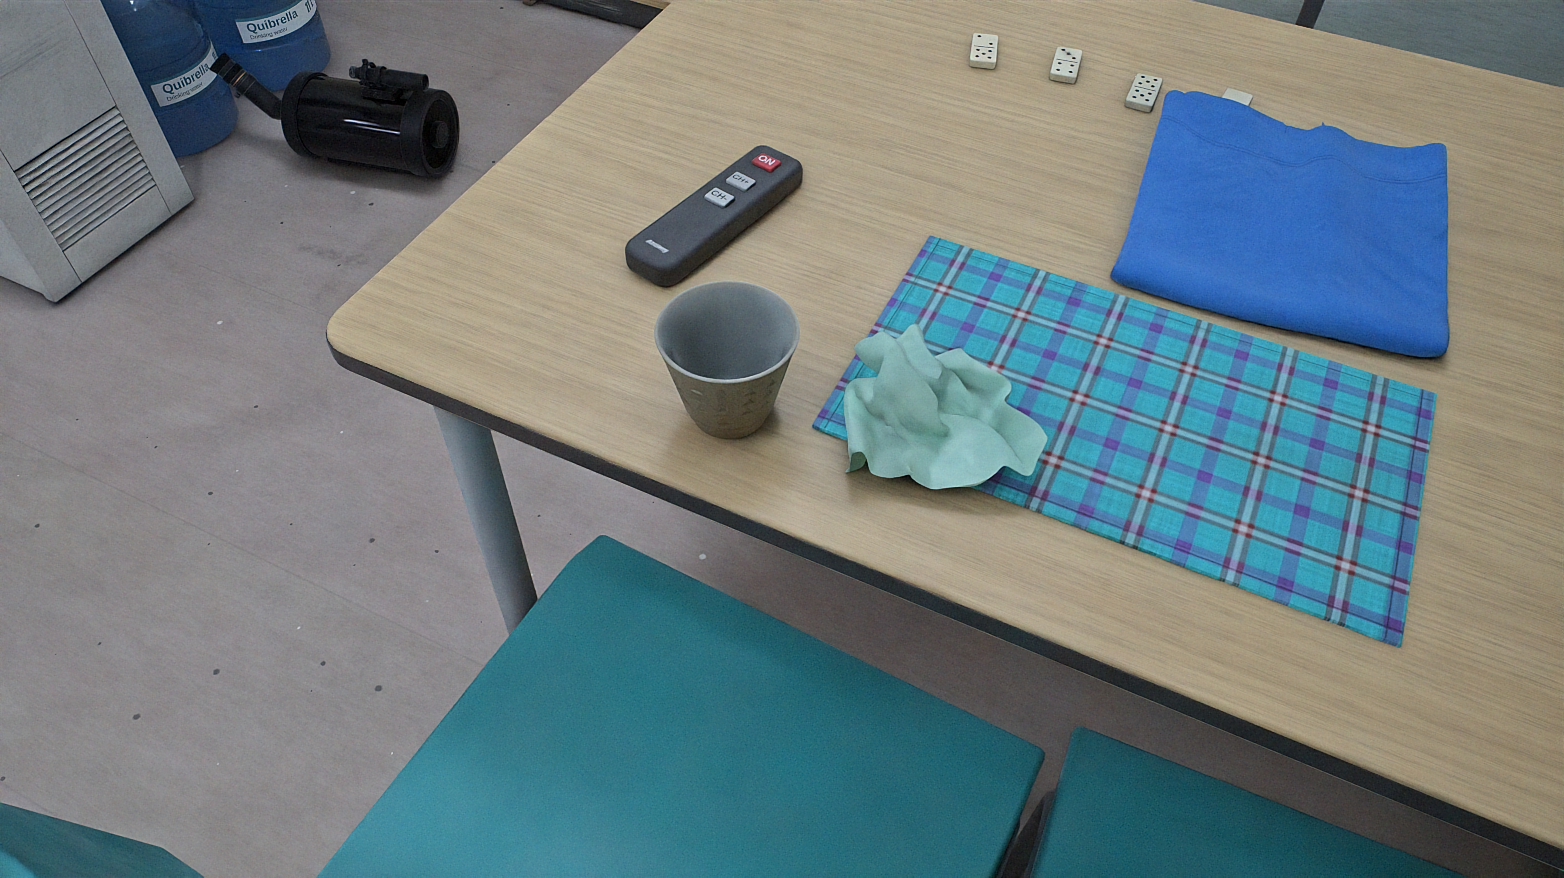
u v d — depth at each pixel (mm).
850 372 769
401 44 2407
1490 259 861
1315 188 891
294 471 1648
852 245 862
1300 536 684
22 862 468
